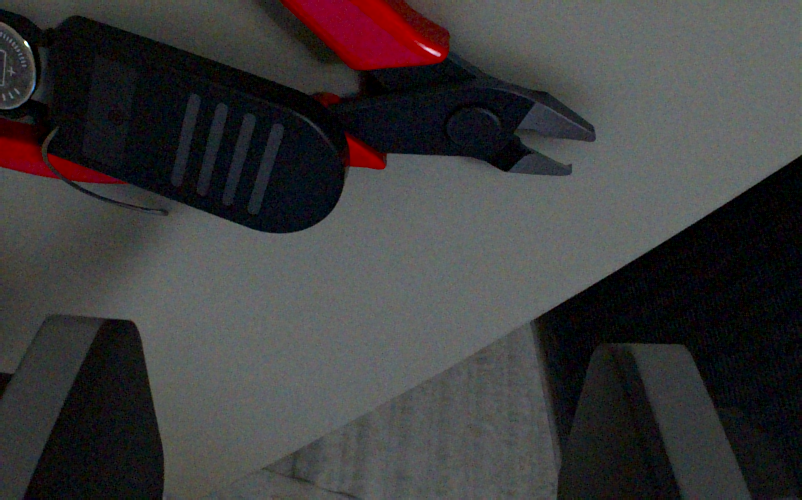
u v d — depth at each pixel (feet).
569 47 0.424
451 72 0.427
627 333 0.749
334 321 0.662
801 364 0.575
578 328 0.809
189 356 0.732
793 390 0.574
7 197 0.561
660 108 0.452
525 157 0.465
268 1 0.413
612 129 0.470
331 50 0.438
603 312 0.785
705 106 0.447
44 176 0.495
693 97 0.443
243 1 0.413
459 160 0.502
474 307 0.631
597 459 0.193
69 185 0.545
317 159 0.433
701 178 0.496
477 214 0.542
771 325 0.611
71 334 0.179
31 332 0.728
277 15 0.420
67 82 0.417
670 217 0.529
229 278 0.623
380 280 0.610
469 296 0.619
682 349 0.191
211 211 0.465
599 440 0.193
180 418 0.850
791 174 0.631
